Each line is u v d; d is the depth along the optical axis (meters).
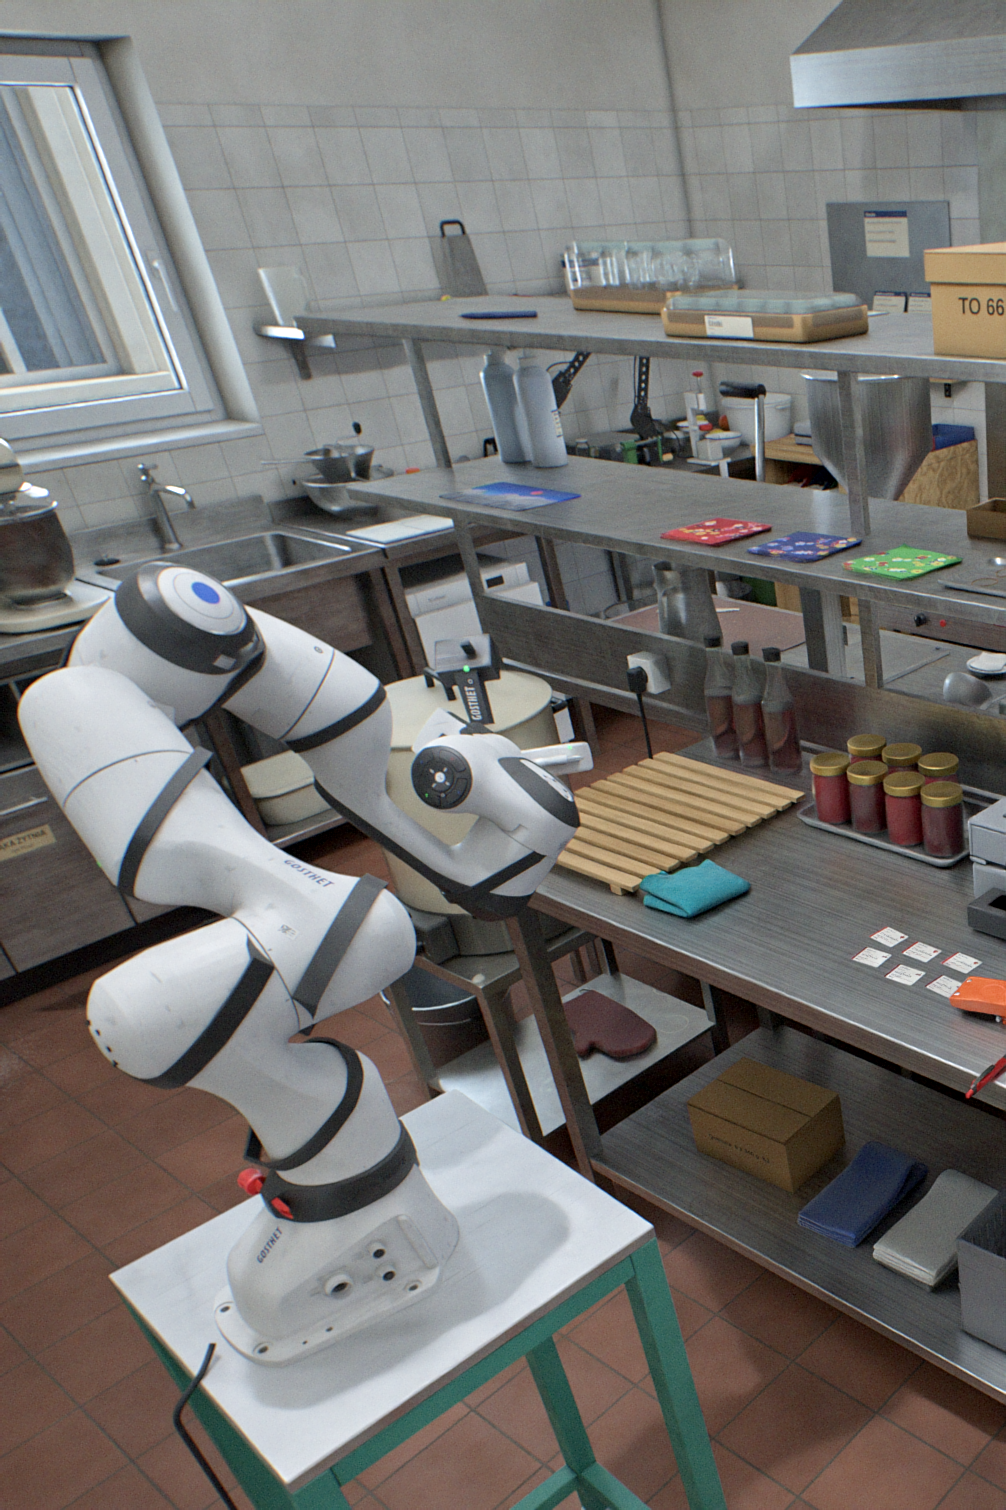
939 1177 2.253
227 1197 2.643
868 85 3.374
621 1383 2.209
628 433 4.960
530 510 2.236
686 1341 2.286
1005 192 4.101
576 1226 1.262
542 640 2.673
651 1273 1.283
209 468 3.806
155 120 3.454
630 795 2.145
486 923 2.345
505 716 2.208
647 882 1.849
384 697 1.271
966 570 1.801
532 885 1.426
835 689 2.224
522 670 2.807
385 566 3.754
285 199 3.749
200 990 0.975
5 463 2.891
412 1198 1.181
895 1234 2.159
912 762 2.048
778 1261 2.176
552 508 2.245
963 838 1.967
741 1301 2.364
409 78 3.927
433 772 1.329
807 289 4.735
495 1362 1.158
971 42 3.160
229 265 3.684
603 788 2.173
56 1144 2.805
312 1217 1.121
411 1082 2.967
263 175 3.684
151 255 3.663
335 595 3.654
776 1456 2.076
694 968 1.755
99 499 3.600
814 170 4.475
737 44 4.416
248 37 3.552
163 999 0.961
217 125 3.554
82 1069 3.043
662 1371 1.356
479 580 2.720
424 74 3.959
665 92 4.654
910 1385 2.191
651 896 1.858
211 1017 0.979
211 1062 0.996
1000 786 2.105
